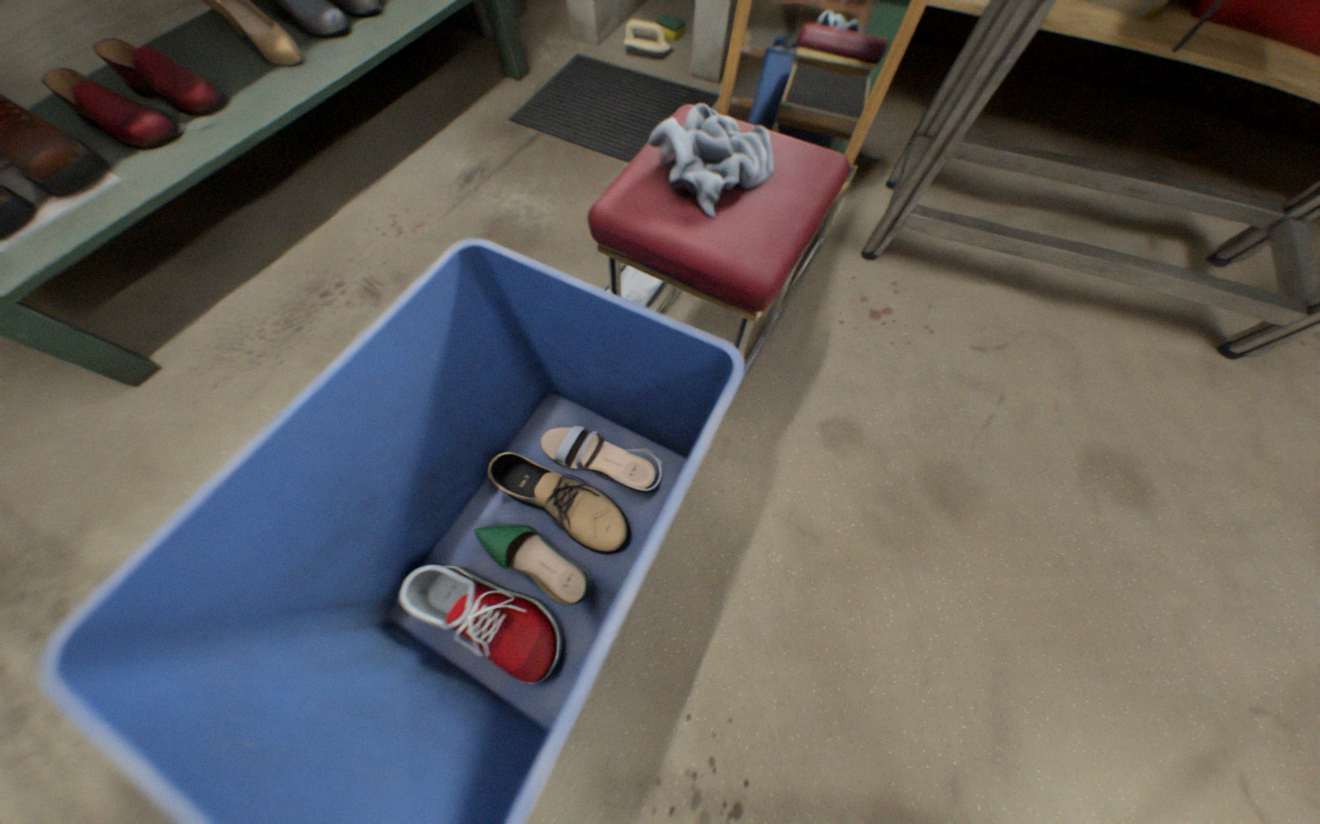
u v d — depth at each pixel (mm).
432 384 559
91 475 815
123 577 354
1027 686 641
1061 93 1256
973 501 757
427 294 492
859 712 629
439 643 672
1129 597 690
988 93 671
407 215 1104
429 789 408
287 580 494
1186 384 848
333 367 436
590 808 591
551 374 774
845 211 1078
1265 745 607
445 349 553
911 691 639
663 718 630
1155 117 1199
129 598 363
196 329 956
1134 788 592
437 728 495
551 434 806
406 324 484
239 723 369
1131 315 920
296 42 1010
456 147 1221
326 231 1082
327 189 1150
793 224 486
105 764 627
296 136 1249
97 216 769
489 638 601
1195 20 863
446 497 699
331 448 468
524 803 286
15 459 833
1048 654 658
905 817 582
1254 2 805
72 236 749
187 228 1093
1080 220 1041
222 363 916
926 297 954
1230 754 605
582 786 600
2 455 837
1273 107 1132
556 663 633
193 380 900
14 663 685
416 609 611
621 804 591
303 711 417
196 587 408
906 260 1002
